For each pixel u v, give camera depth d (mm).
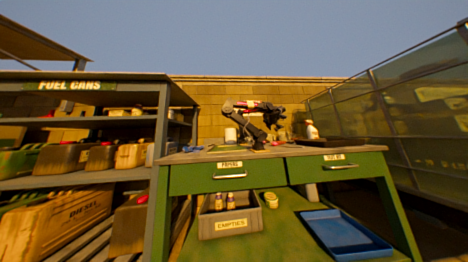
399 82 470
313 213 602
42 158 538
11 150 519
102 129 941
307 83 1370
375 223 702
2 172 476
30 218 462
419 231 635
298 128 1211
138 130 1049
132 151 598
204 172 378
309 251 432
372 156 453
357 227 521
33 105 1015
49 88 516
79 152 589
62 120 494
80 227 596
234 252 440
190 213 845
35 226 465
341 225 541
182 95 811
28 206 483
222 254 434
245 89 1266
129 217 512
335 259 392
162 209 351
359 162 441
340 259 388
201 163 384
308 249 439
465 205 351
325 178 413
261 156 402
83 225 609
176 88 692
